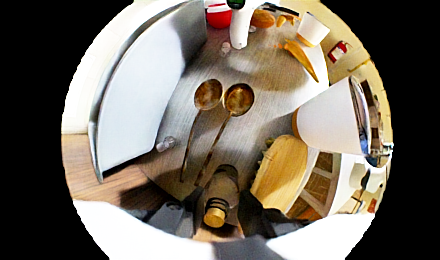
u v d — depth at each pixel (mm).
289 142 98
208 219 53
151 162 167
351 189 164
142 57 55
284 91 142
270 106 145
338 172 198
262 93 146
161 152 164
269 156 104
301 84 137
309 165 139
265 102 146
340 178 185
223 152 153
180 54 113
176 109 160
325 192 917
